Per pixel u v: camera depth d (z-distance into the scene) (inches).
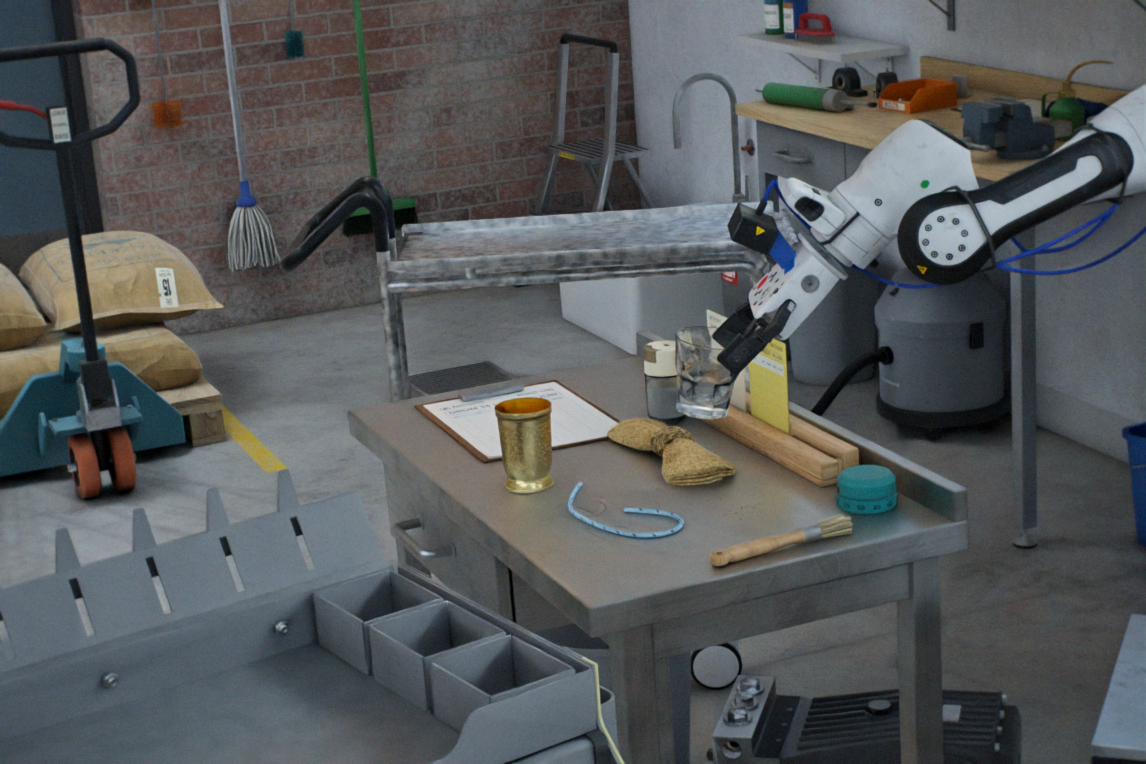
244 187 279.12
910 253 88.12
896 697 145.08
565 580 95.24
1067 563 184.51
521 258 155.03
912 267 88.53
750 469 108.15
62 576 79.31
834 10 245.11
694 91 283.05
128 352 235.16
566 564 97.13
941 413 216.84
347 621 80.24
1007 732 140.60
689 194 290.30
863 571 97.41
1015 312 182.86
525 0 291.26
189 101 276.20
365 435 120.71
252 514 212.03
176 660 80.03
